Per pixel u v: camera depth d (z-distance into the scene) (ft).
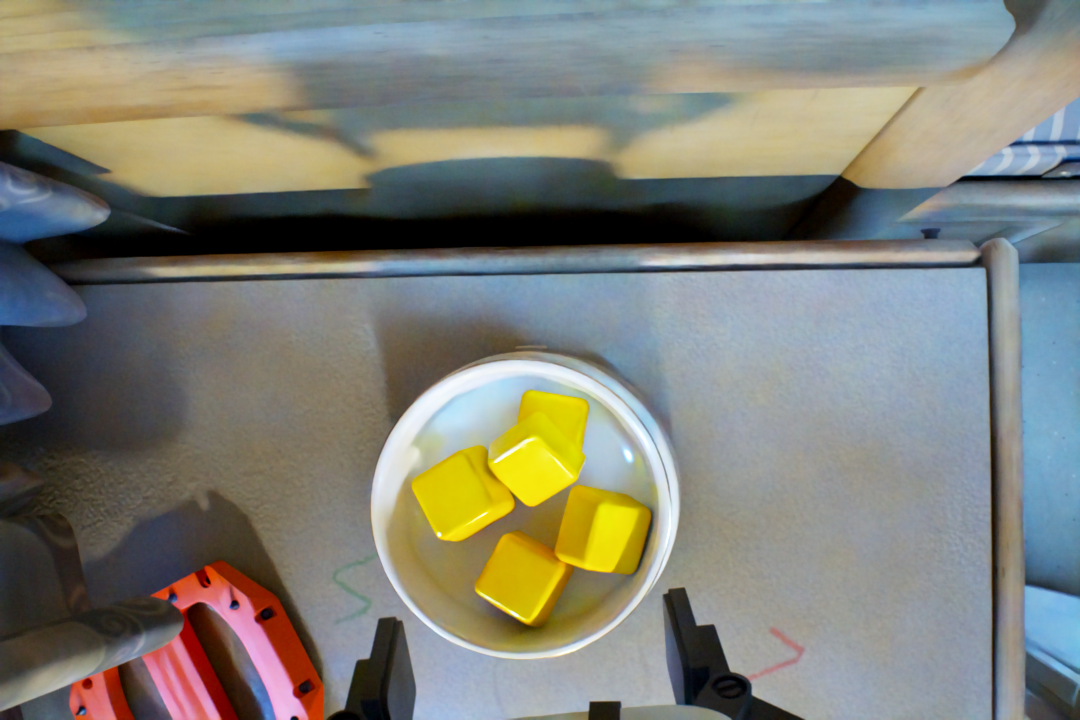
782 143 1.176
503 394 1.192
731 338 1.288
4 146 1.156
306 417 1.362
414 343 1.346
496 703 1.307
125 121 0.996
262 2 0.747
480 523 1.116
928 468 1.246
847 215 1.528
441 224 1.754
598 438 1.176
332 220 1.704
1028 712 1.862
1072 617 3.183
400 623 0.893
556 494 1.180
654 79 0.861
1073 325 3.686
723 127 1.105
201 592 1.310
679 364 1.296
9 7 0.738
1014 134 1.031
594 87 0.886
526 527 1.183
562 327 1.319
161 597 1.316
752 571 1.270
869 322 1.264
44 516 1.214
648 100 1.003
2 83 0.860
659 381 1.298
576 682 1.294
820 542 1.260
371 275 1.373
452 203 1.558
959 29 0.745
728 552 1.275
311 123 1.083
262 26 0.791
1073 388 3.676
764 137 1.148
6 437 1.426
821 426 1.267
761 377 1.280
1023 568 1.237
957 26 0.743
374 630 1.335
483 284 1.337
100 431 1.405
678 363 1.296
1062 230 2.929
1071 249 3.328
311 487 1.357
